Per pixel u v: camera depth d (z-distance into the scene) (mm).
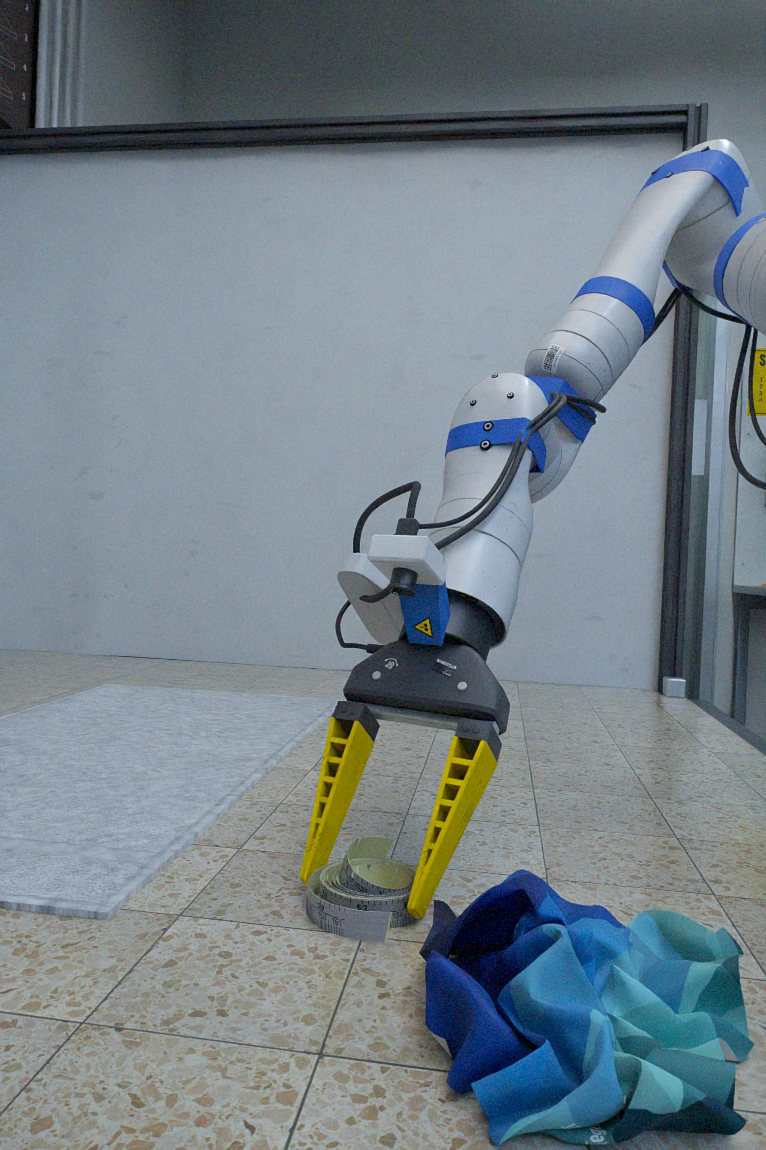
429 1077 292
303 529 1332
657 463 1247
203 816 555
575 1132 260
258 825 553
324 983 353
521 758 775
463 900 445
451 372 1295
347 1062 299
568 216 1267
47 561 1399
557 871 493
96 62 2648
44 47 2267
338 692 1104
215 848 507
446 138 1283
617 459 1261
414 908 404
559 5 3154
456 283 1294
